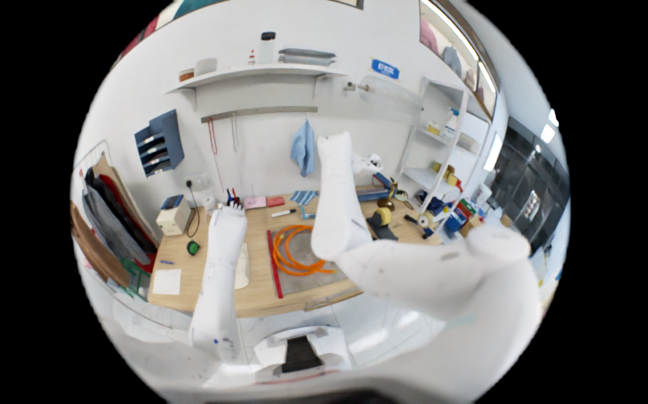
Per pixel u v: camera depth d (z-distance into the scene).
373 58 0.589
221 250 0.297
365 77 0.611
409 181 1.429
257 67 0.385
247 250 0.668
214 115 0.575
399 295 0.145
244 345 0.751
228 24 0.244
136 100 0.219
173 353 0.058
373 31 0.446
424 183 1.034
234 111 0.609
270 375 0.153
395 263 0.165
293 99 0.679
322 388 0.060
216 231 0.312
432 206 1.384
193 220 0.747
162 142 0.496
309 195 1.036
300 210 0.929
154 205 0.683
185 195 0.774
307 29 0.407
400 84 0.738
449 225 1.966
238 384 0.433
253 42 0.389
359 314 1.085
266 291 0.537
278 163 0.901
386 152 1.099
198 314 0.184
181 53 0.233
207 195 0.848
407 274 0.146
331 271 0.623
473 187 2.570
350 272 0.214
